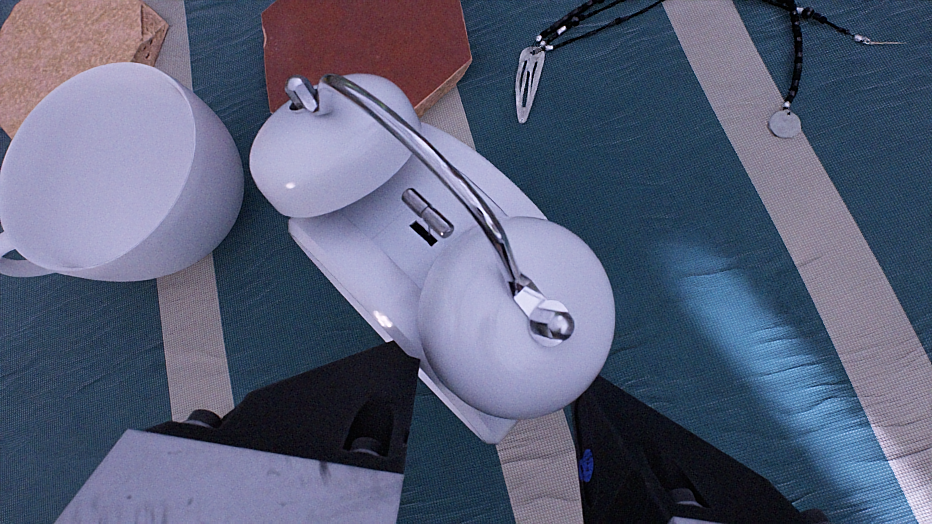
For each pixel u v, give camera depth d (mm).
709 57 252
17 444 255
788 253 223
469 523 213
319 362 242
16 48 309
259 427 81
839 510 195
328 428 85
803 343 212
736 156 237
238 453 71
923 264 213
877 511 193
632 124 249
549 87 261
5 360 269
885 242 218
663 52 256
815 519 90
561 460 214
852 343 209
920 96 231
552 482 213
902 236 217
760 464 203
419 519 217
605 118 252
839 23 246
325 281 252
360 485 72
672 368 218
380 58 265
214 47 301
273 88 271
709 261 227
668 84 252
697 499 90
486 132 260
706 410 211
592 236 238
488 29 275
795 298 217
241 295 257
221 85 293
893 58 238
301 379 99
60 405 257
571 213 242
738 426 208
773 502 92
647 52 258
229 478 68
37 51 305
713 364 216
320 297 250
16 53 307
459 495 217
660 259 230
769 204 229
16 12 317
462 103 266
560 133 254
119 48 296
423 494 219
